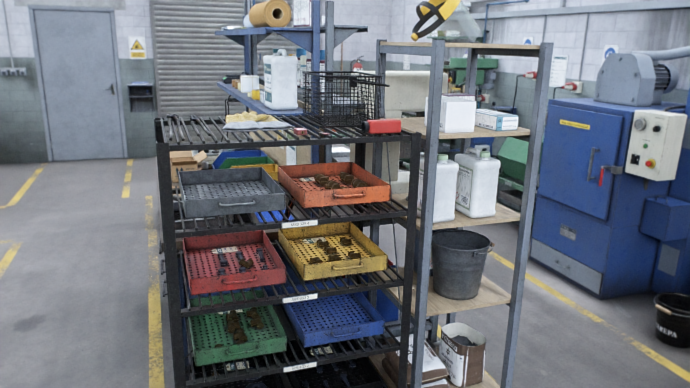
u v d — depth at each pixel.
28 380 2.804
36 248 4.538
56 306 3.575
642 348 3.233
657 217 3.629
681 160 3.659
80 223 5.167
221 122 2.314
